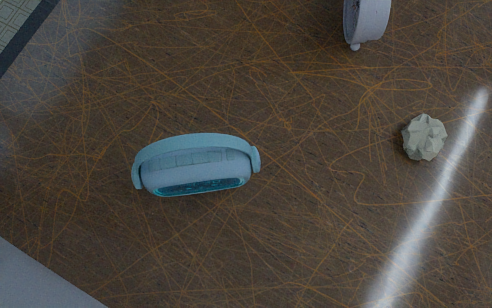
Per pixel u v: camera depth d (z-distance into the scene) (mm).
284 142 604
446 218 575
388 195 584
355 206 580
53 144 606
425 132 566
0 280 424
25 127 613
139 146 604
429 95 620
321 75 629
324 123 610
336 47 640
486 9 655
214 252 566
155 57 639
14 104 622
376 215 577
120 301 552
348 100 619
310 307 548
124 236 573
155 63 636
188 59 637
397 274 558
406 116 612
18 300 403
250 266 562
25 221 579
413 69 630
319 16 654
